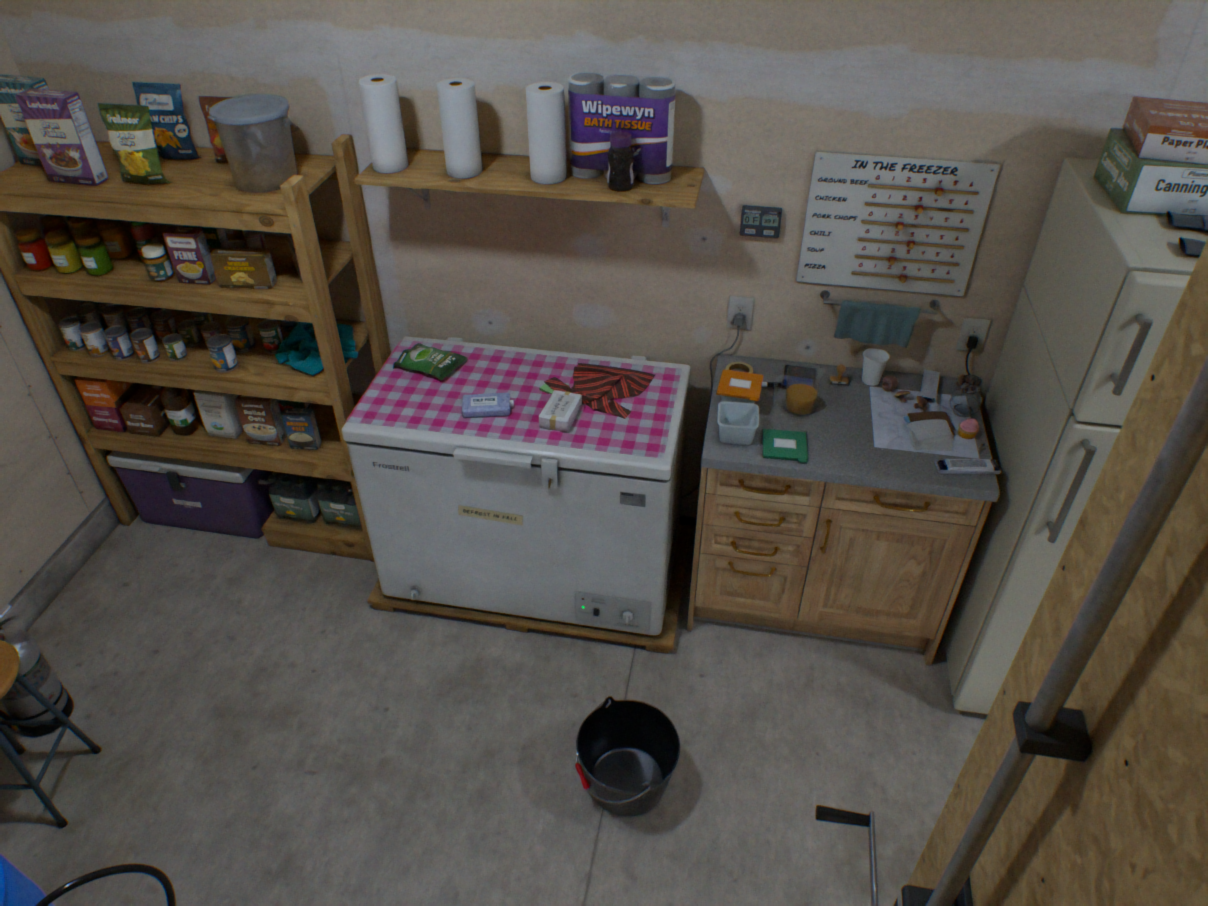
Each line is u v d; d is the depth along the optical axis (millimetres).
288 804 2894
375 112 2745
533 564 3210
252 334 3370
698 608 3453
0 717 3152
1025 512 2607
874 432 2942
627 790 2924
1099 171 2459
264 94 2865
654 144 2701
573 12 2672
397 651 3378
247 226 2819
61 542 3631
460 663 3333
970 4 2456
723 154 2855
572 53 2748
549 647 3389
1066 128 2607
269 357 3337
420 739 3082
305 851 2771
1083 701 1122
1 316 3204
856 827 2822
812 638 3414
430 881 2697
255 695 3225
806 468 2802
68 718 3149
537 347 3468
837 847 2772
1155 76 2476
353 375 3738
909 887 1506
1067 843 1116
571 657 3352
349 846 2784
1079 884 1067
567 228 3125
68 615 3521
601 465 2846
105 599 3586
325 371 3131
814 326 3179
